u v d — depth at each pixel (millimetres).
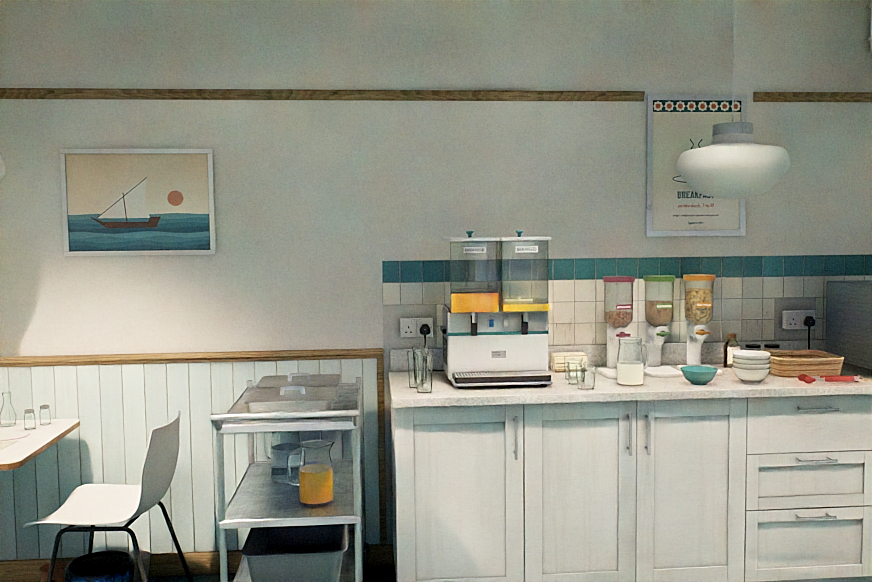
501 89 3690
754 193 3275
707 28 3755
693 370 3405
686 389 3231
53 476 3626
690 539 3296
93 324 3603
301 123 3622
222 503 2881
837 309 3706
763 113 3806
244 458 3696
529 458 3205
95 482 3644
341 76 3624
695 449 3272
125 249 3582
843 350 3664
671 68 3753
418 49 3645
